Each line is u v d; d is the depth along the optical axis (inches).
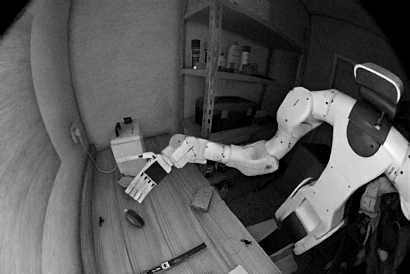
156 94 30.99
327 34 26.88
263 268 12.90
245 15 14.80
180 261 13.26
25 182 5.38
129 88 26.82
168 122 37.46
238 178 68.97
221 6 12.45
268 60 38.33
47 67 8.43
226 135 31.41
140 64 24.61
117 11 13.79
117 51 20.21
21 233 3.21
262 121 39.20
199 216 19.34
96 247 13.52
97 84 22.33
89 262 10.28
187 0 17.34
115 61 21.41
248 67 30.16
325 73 41.18
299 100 11.81
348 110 6.65
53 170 10.54
